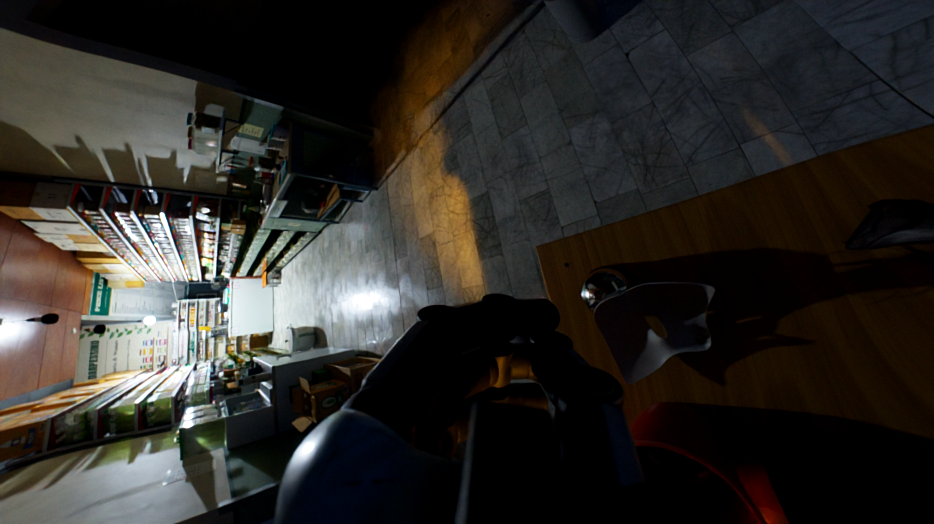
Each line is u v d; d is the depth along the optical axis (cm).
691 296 29.3
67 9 164.3
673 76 89.8
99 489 116.7
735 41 73.7
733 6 73.0
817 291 22.4
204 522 100.6
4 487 126.0
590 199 113.4
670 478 30.7
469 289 163.2
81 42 117.0
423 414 7.8
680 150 88.6
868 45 52.5
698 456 19.7
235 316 560.1
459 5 186.9
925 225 15.8
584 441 8.5
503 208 148.3
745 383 26.7
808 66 59.8
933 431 17.6
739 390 27.0
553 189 126.8
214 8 208.4
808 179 23.4
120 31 197.9
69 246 284.2
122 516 96.5
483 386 13.7
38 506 105.9
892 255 18.9
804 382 22.5
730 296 28.9
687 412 28.9
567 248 45.9
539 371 14.2
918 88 48.4
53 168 191.5
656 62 94.2
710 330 30.2
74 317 337.2
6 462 155.6
